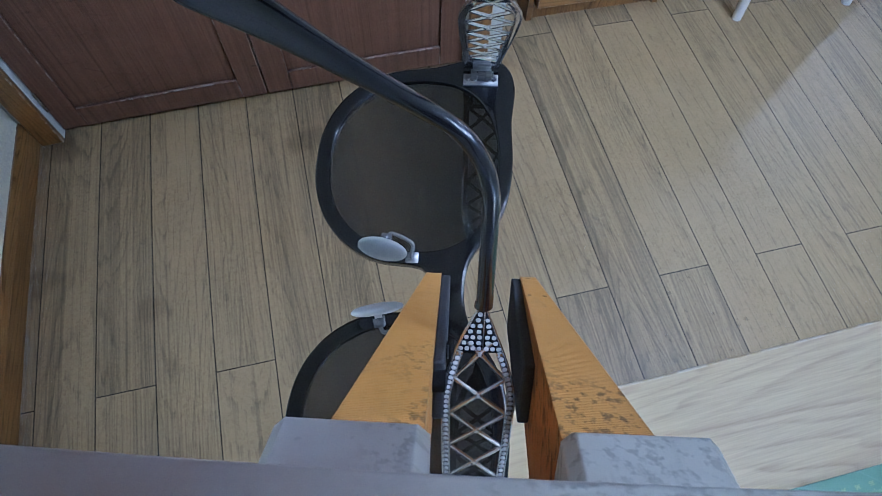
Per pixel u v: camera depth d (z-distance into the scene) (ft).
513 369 0.364
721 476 0.196
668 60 4.959
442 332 0.340
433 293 0.371
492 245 0.283
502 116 0.523
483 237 0.283
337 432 0.210
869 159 4.548
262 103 4.663
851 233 4.244
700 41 5.069
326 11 4.111
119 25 3.804
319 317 3.878
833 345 1.238
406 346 0.301
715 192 4.375
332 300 3.933
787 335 3.884
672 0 5.292
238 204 4.247
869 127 4.692
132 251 4.064
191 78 4.359
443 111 0.259
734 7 5.274
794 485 1.111
